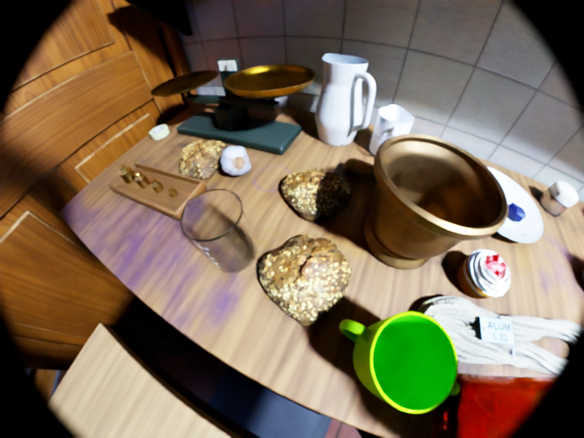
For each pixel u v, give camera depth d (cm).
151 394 15.7
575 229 26.4
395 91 41.5
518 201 30.3
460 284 22.9
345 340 20.6
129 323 71.8
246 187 35.6
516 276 22.8
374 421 15.3
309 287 20.7
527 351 15.0
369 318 21.8
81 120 38.3
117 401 14.8
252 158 40.7
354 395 17.1
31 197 32.8
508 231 26.3
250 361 19.5
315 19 36.0
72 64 31.5
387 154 21.2
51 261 39.9
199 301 23.6
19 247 31.5
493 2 20.0
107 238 29.8
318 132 42.5
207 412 16.5
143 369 17.2
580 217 28.1
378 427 14.9
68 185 40.4
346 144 42.4
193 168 36.5
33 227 34.2
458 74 32.2
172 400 15.6
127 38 39.7
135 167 40.3
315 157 40.1
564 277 21.3
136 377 16.6
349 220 30.4
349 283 24.6
